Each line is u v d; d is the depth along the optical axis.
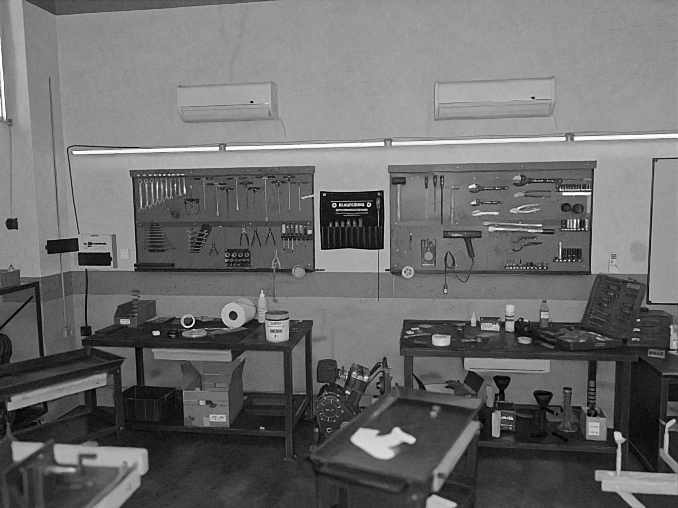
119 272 5.053
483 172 4.479
